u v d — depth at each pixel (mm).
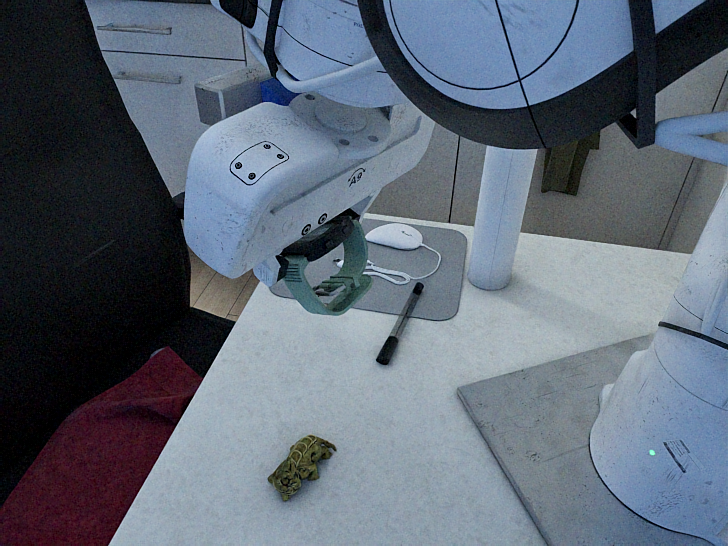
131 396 916
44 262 792
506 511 506
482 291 747
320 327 692
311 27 261
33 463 809
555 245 830
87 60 829
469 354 658
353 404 600
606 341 675
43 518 741
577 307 723
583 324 698
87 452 829
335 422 582
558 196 1587
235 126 291
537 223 1653
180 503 510
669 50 134
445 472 537
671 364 433
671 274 777
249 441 563
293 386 619
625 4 127
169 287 986
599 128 160
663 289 752
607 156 1486
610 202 1562
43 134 793
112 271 888
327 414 590
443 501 514
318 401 603
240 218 278
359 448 557
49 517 743
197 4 1481
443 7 140
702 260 406
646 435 471
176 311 1038
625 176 1508
